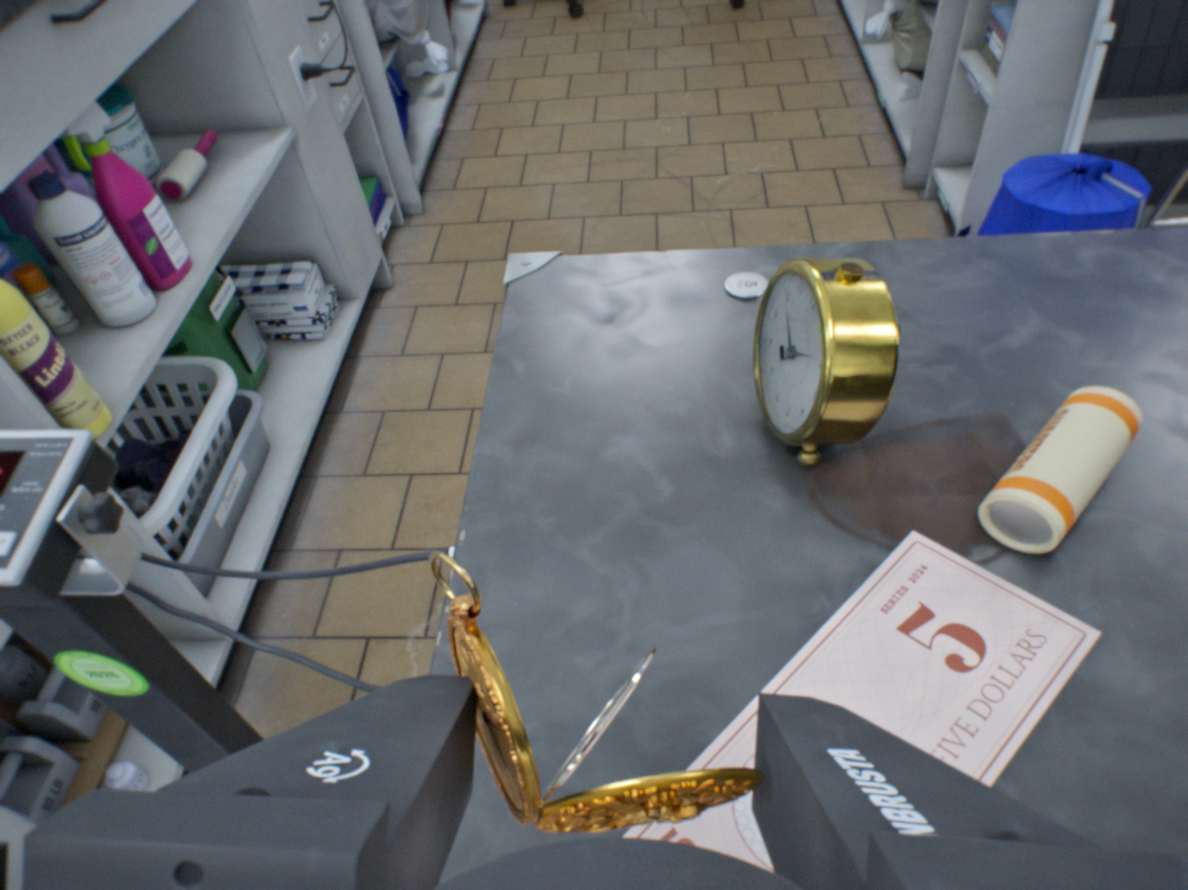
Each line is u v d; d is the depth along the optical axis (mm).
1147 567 293
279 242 1942
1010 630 281
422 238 2450
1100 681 267
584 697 279
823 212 2357
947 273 417
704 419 362
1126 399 313
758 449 348
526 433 366
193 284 1350
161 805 96
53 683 1258
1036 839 113
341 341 1946
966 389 361
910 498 323
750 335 398
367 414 1949
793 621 291
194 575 1425
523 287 441
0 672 1306
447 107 3016
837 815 117
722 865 73
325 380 1855
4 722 1267
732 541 317
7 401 985
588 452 355
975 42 2034
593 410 372
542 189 2582
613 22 3457
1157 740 253
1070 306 392
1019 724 259
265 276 1899
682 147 2685
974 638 280
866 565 304
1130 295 393
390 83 2473
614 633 294
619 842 75
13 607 592
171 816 94
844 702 269
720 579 306
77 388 1069
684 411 367
